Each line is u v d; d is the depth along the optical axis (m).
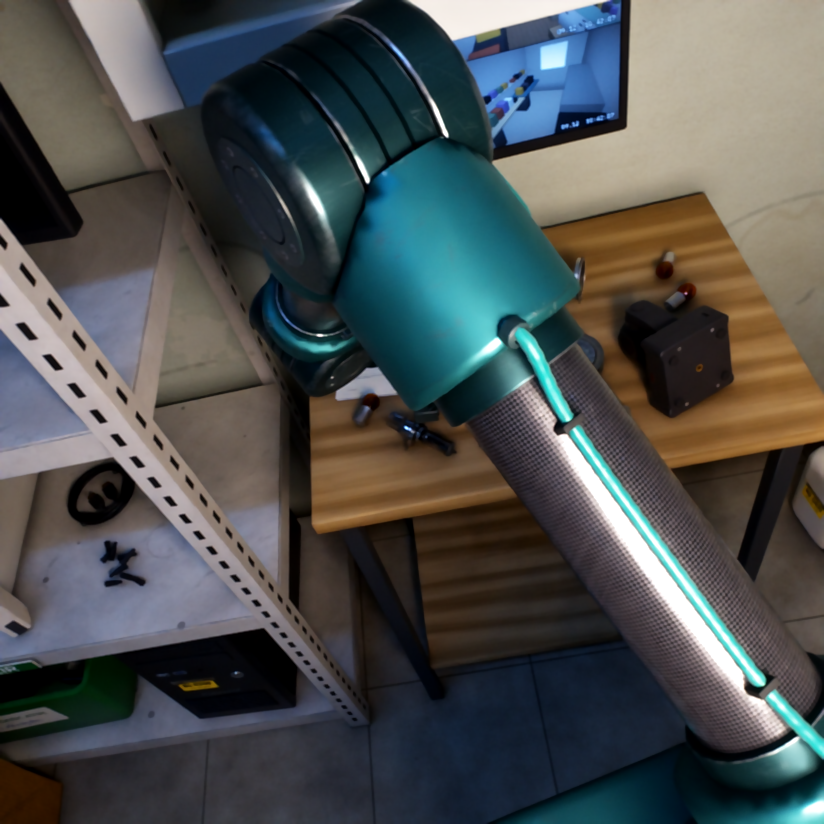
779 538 1.518
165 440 0.786
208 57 0.491
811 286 1.283
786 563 1.485
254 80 0.314
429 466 0.903
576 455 0.333
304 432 1.403
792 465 0.917
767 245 1.204
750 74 0.978
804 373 0.872
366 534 0.993
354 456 0.936
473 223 0.318
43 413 0.750
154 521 1.196
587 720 1.386
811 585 1.449
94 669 1.360
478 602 1.403
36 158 0.736
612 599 0.348
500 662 1.485
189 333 1.247
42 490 1.288
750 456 1.643
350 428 0.965
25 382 0.785
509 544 1.462
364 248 0.322
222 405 1.320
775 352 0.898
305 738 1.475
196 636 1.091
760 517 1.013
